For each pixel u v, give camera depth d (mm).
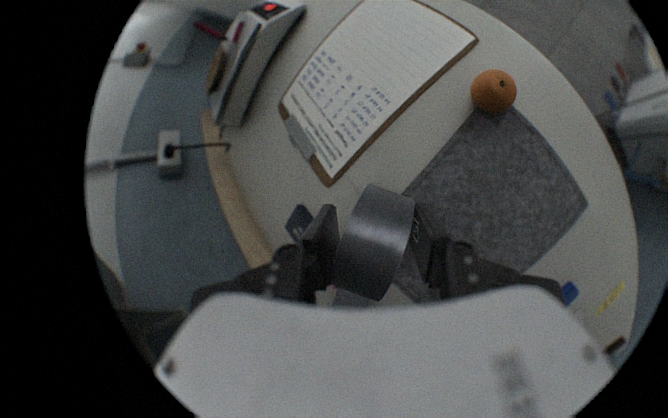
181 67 392
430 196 213
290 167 307
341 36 232
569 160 140
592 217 126
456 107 191
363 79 227
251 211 399
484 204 189
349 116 242
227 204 352
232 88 275
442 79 192
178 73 365
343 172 257
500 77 122
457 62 181
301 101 275
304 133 275
